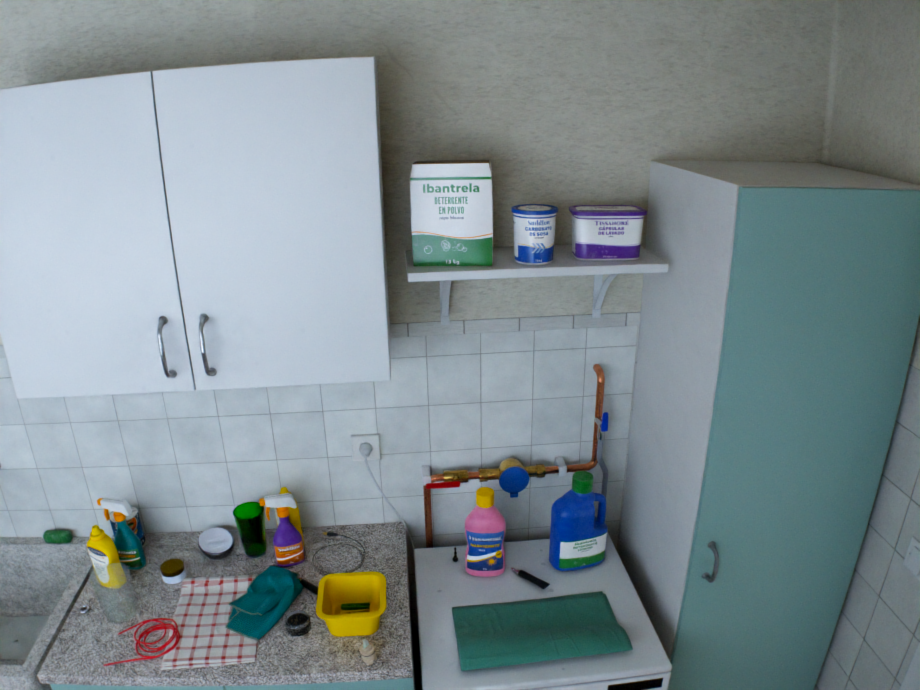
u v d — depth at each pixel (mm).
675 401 1667
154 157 1321
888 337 1424
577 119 1684
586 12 1590
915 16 1346
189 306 1441
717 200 1377
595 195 1759
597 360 1929
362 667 1515
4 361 1766
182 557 1893
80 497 1941
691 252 1526
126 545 1800
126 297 1419
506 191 1735
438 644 1635
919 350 1456
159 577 1806
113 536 1979
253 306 1454
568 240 1797
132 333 1450
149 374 1488
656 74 1658
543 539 2029
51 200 1328
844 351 1425
